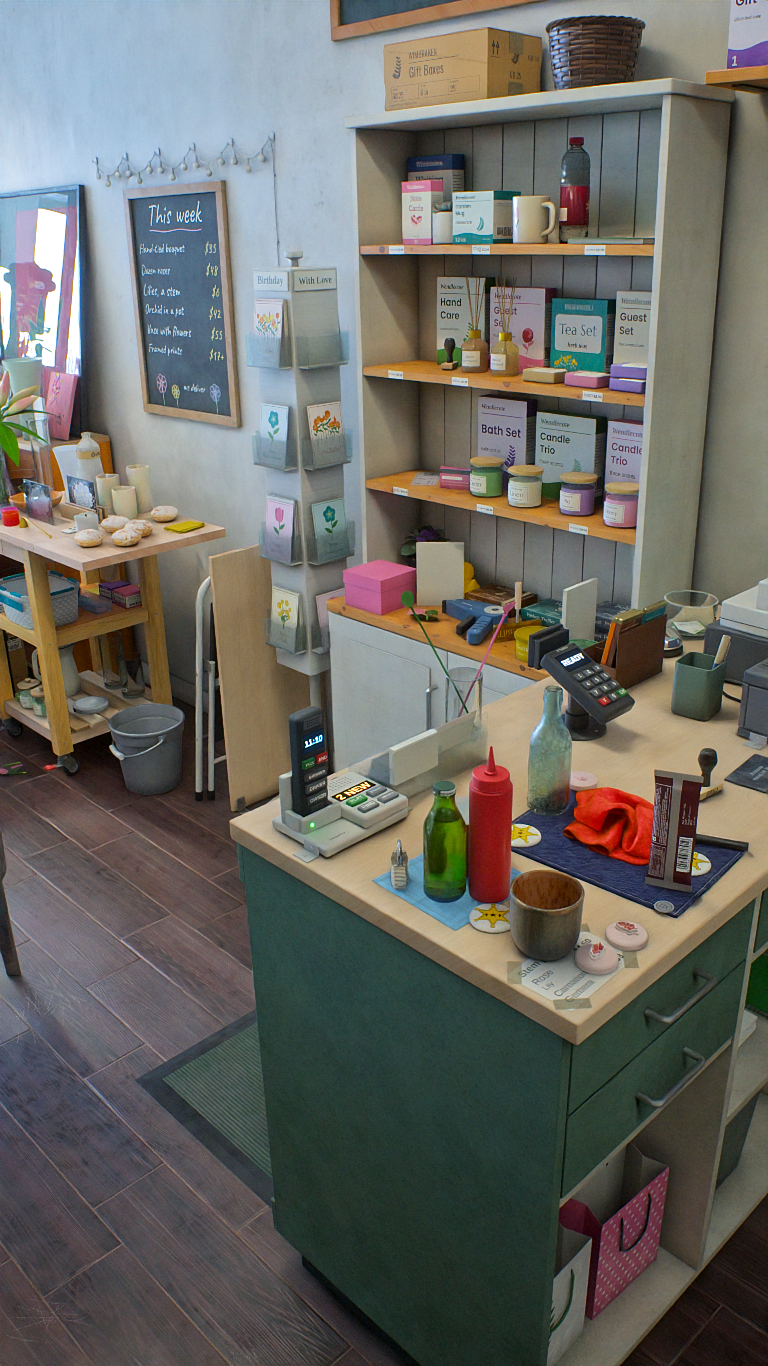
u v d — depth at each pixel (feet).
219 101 10.081
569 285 7.826
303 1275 6.126
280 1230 6.049
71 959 8.918
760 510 7.357
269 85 9.539
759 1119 6.715
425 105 7.491
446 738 5.393
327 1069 5.084
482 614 8.483
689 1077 4.466
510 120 7.622
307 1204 5.689
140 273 11.795
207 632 12.999
